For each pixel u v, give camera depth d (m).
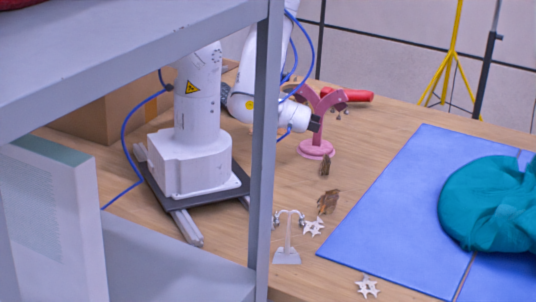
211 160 1.121
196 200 1.124
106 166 1.263
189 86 1.068
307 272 1.007
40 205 0.720
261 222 0.854
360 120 1.506
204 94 1.079
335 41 3.806
